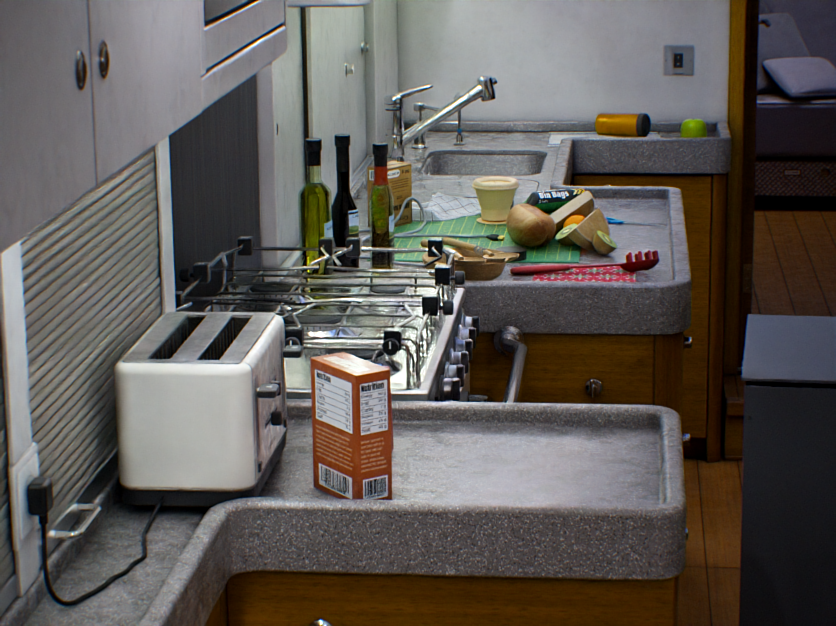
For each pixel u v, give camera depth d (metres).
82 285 2.806
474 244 4.648
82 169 2.020
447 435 3.244
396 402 3.318
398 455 3.147
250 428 2.860
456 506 2.824
